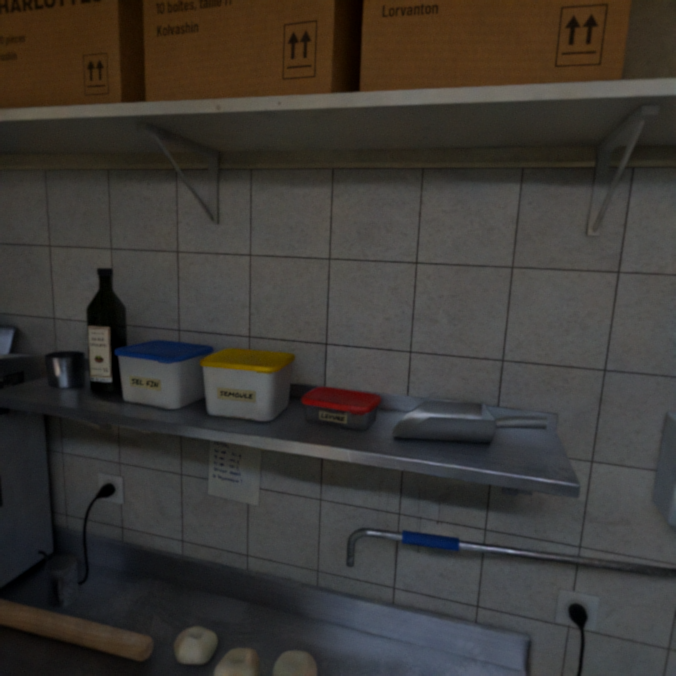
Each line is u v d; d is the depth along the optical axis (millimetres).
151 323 1281
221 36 819
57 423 1424
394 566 1201
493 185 1003
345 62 822
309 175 1104
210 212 1168
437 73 728
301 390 1171
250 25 801
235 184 1156
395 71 741
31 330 1395
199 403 1106
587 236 971
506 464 847
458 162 1011
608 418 1014
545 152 970
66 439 1424
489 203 1011
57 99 931
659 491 978
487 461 856
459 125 833
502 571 1128
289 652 1104
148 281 1264
